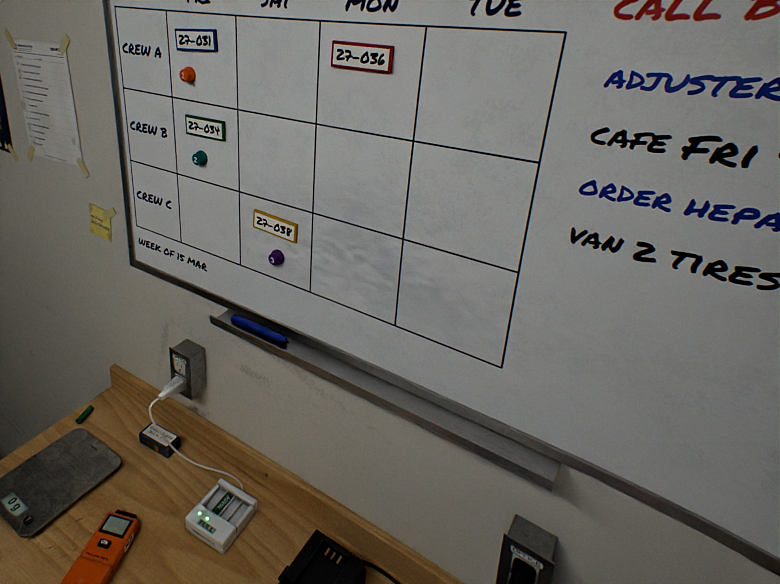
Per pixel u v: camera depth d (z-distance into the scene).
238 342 1.145
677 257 0.626
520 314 0.750
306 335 0.997
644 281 0.652
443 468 0.919
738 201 0.582
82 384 1.616
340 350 0.959
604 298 0.682
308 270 0.955
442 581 0.962
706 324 0.630
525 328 0.752
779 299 0.590
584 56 0.622
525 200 0.703
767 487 0.651
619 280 0.667
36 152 1.399
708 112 0.575
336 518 1.081
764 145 0.560
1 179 1.554
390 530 1.033
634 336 0.675
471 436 0.812
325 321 0.965
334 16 0.788
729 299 0.611
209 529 1.068
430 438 0.917
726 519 0.683
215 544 1.059
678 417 0.675
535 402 0.775
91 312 1.471
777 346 0.603
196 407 1.302
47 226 1.479
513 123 0.686
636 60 0.596
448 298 0.808
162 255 1.195
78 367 1.601
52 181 1.399
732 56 0.554
